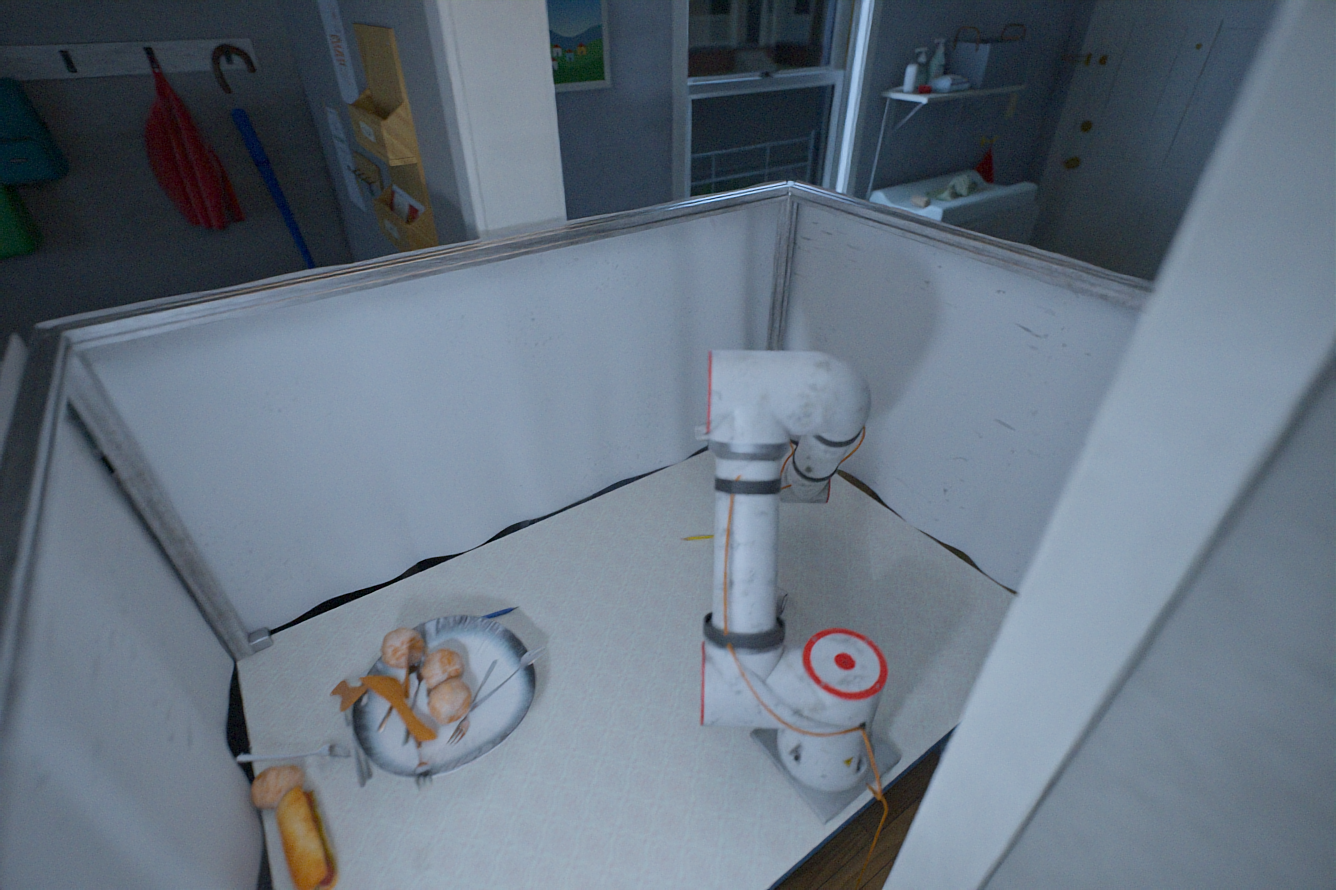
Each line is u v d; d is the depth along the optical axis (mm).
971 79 2785
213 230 2248
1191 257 298
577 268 1238
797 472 1143
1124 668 395
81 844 521
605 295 1301
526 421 1334
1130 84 3192
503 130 1065
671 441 1602
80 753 549
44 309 2095
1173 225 3237
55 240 2031
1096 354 1022
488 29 983
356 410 1133
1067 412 1089
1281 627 331
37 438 616
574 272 1239
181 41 1966
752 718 892
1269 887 381
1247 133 268
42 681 542
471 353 1194
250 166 2222
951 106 3070
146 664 771
